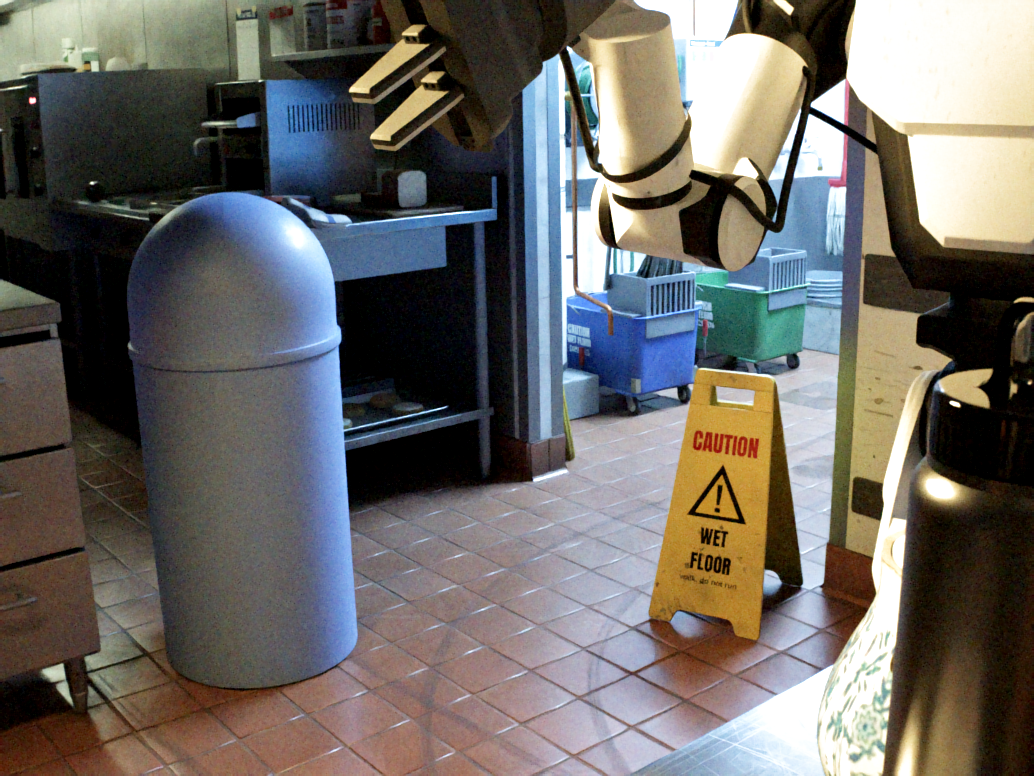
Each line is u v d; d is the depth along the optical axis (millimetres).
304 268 2385
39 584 2215
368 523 3483
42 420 2165
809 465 3924
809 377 5105
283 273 2339
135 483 3877
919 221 943
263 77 4803
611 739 2285
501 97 710
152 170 5062
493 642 2711
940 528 344
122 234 4445
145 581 3079
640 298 4454
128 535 3410
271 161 3724
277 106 3701
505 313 3785
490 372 3905
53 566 2228
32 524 2186
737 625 2699
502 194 3690
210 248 2295
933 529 347
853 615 2795
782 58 989
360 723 2358
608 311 4405
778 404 2726
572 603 2910
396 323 4311
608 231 968
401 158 4099
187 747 2265
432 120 689
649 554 3207
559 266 3758
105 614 2875
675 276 4496
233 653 2472
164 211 3881
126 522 3515
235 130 3985
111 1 6023
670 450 4125
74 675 2351
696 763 623
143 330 2352
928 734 358
